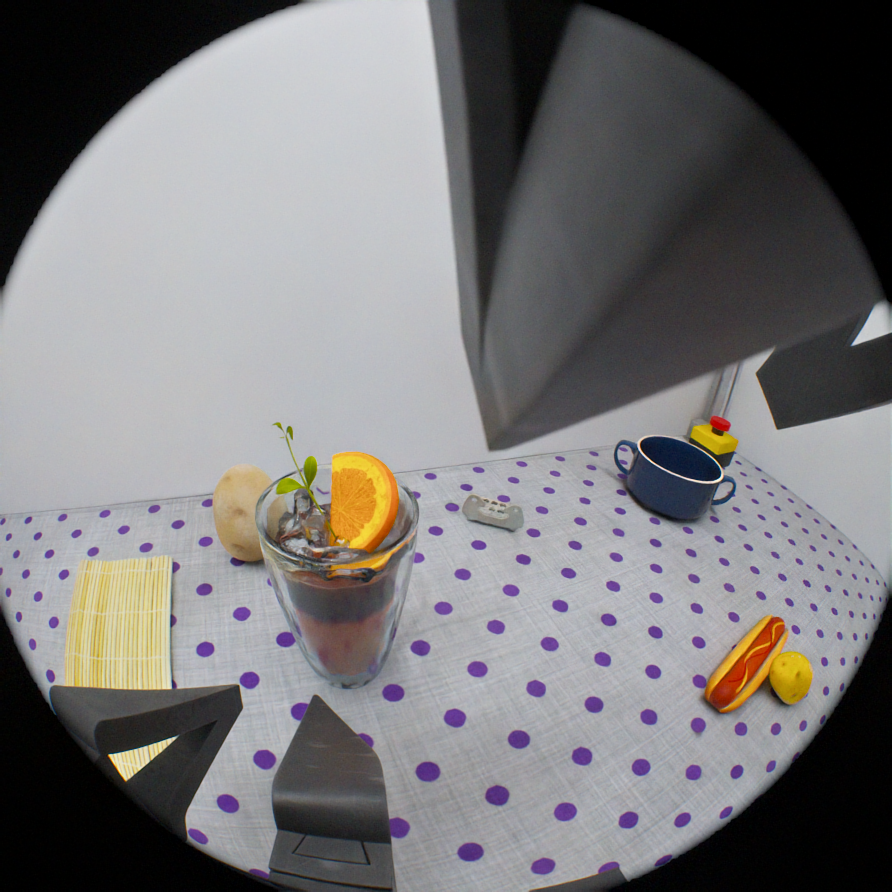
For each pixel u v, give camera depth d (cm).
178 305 35.6
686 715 26.7
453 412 54.4
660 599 39.0
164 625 28.6
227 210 33.3
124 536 37.5
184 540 39.1
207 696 9.8
